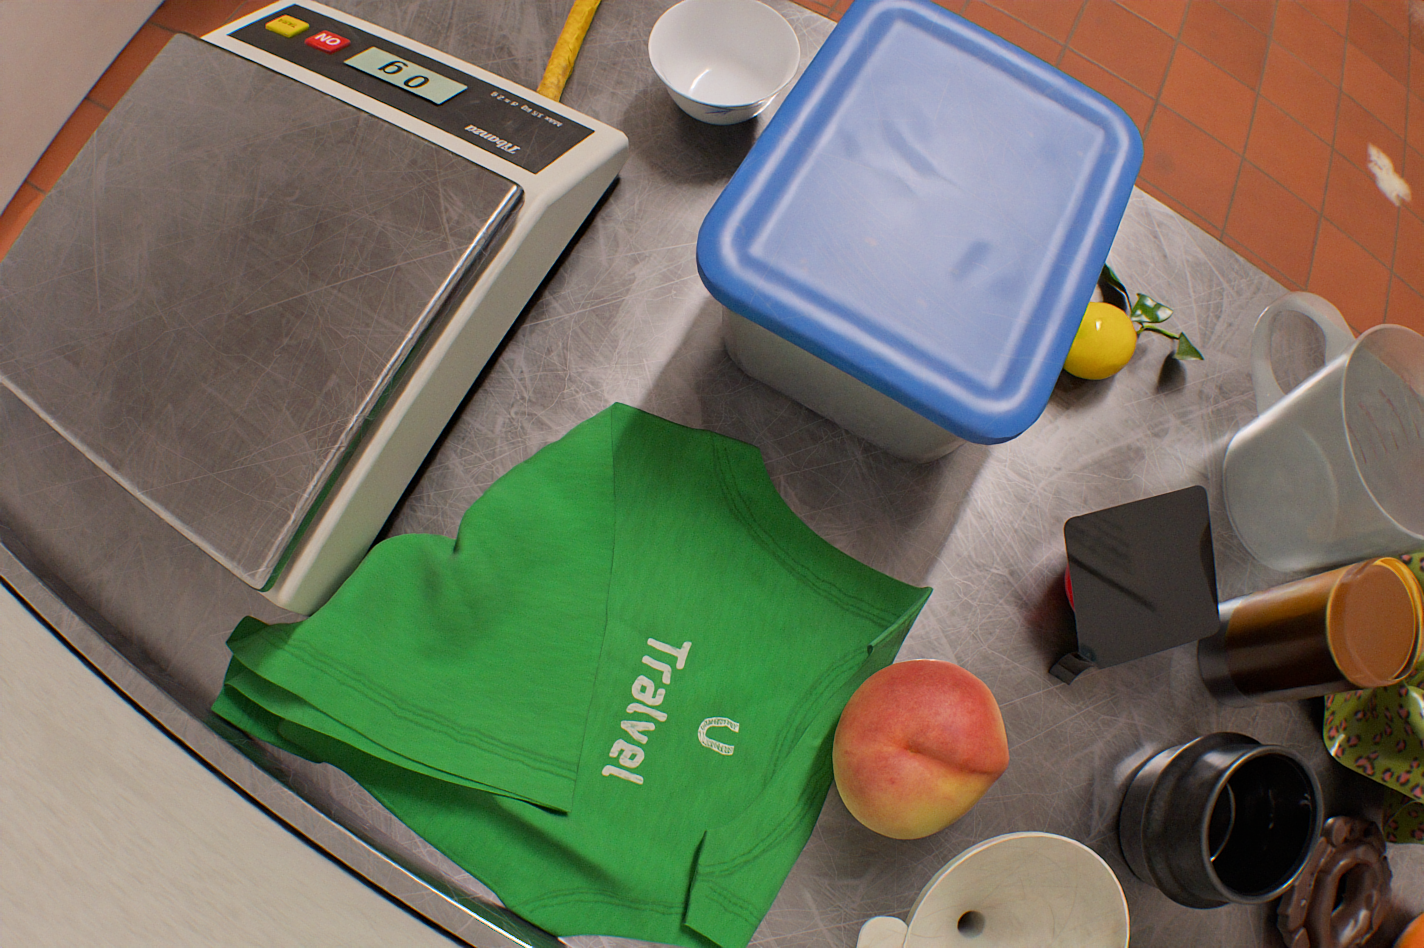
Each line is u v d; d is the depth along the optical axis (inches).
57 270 16.39
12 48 49.75
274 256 16.58
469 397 20.16
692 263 21.13
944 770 15.87
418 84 19.37
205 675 18.39
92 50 57.79
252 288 16.41
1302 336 21.54
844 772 16.63
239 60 17.75
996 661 19.21
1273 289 21.83
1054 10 64.88
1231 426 20.78
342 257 16.61
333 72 19.07
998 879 15.31
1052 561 19.79
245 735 17.94
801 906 17.83
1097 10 65.26
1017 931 15.46
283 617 18.81
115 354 15.99
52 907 8.01
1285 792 16.23
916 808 15.91
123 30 59.81
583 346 20.54
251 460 15.60
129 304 16.25
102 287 16.32
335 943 12.80
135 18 60.32
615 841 17.80
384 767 18.06
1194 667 19.30
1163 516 17.66
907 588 19.40
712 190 21.62
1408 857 18.15
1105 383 20.87
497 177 17.14
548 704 18.47
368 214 16.85
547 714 18.41
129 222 16.69
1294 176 62.53
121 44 60.49
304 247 16.64
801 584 19.35
